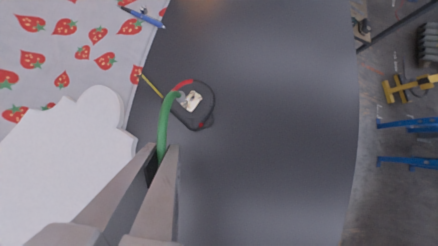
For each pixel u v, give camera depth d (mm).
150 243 53
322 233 282
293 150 296
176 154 123
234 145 288
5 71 261
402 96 1386
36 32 275
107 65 282
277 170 289
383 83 1371
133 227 63
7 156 230
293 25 331
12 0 279
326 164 300
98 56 282
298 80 314
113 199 75
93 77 277
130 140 256
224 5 321
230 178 280
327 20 347
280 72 312
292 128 301
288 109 305
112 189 82
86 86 273
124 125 273
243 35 315
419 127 1273
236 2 325
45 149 237
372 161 1267
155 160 129
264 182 285
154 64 292
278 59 316
